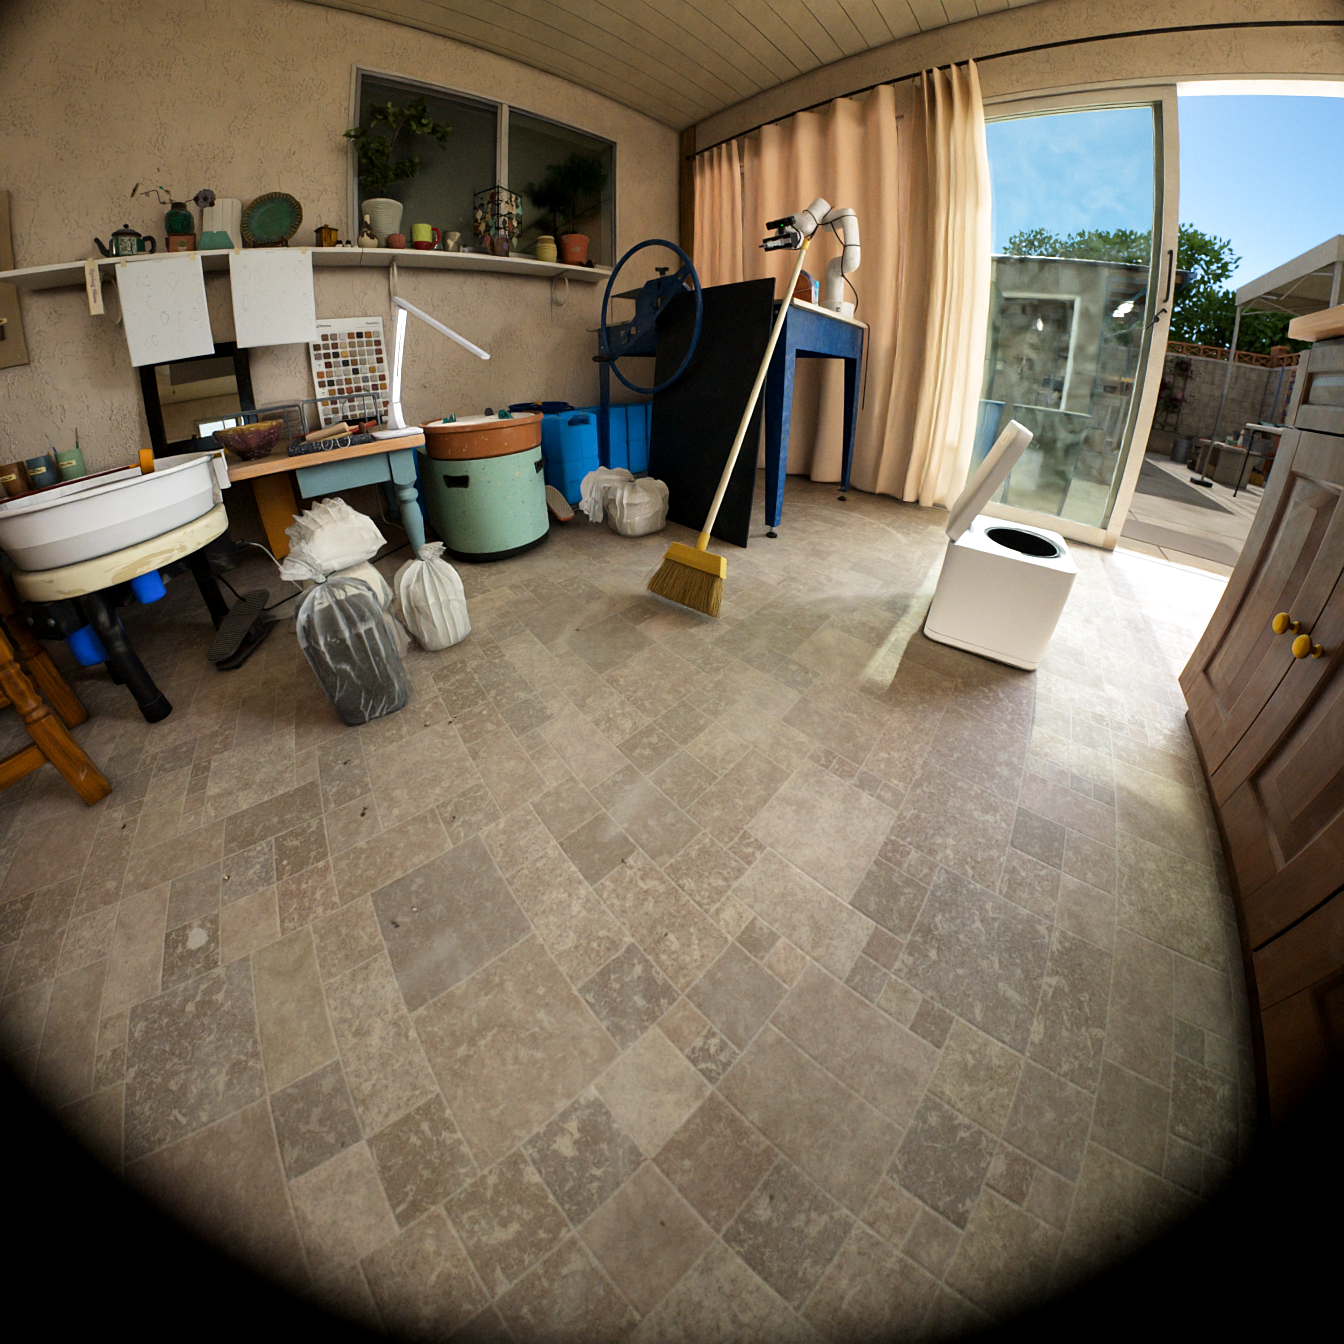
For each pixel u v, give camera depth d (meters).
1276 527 0.366
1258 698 0.313
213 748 0.498
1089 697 0.658
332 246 1.216
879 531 1.615
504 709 0.724
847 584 1.203
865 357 1.924
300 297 1.145
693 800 0.558
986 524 0.940
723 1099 0.208
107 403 0.833
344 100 1.093
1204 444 3.274
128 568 0.457
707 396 1.490
